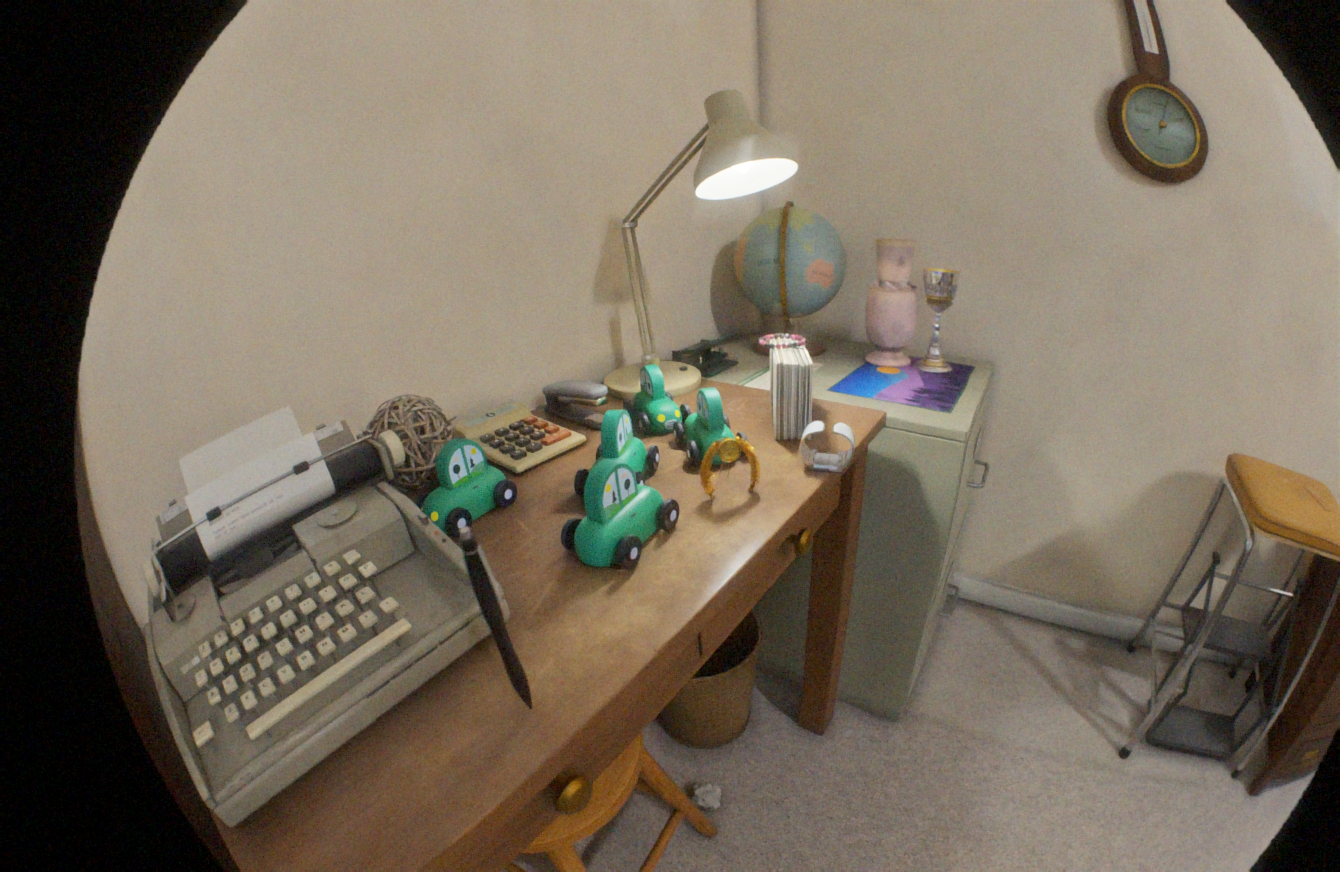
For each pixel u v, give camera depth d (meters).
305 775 0.204
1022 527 1.220
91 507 0.182
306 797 0.190
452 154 0.570
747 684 0.941
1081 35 0.688
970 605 1.355
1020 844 0.703
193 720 0.172
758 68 1.110
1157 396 0.920
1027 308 1.026
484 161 0.617
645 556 0.439
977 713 1.019
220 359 0.374
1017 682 1.083
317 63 0.347
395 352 0.584
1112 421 1.002
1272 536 0.559
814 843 0.779
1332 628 0.472
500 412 0.691
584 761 0.345
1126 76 0.677
